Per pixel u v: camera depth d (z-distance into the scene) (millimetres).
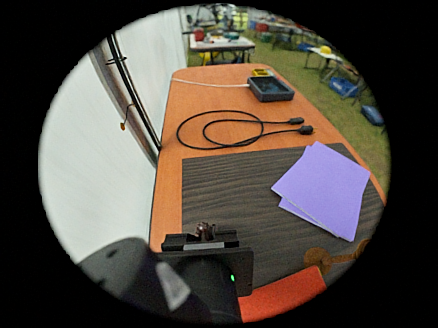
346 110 1827
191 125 516
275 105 579
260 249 273
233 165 400
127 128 328
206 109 575
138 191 346
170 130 503
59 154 150
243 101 603
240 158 414
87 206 185
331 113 1775
